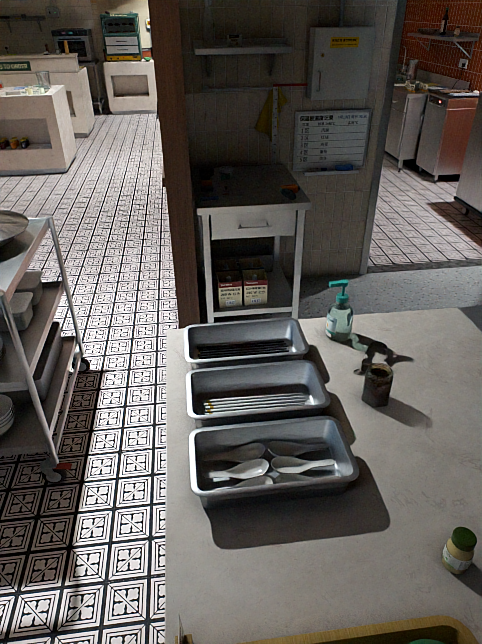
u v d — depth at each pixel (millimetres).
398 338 1408
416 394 1207
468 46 5360
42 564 1787
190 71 2782
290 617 773
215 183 2801
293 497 945
